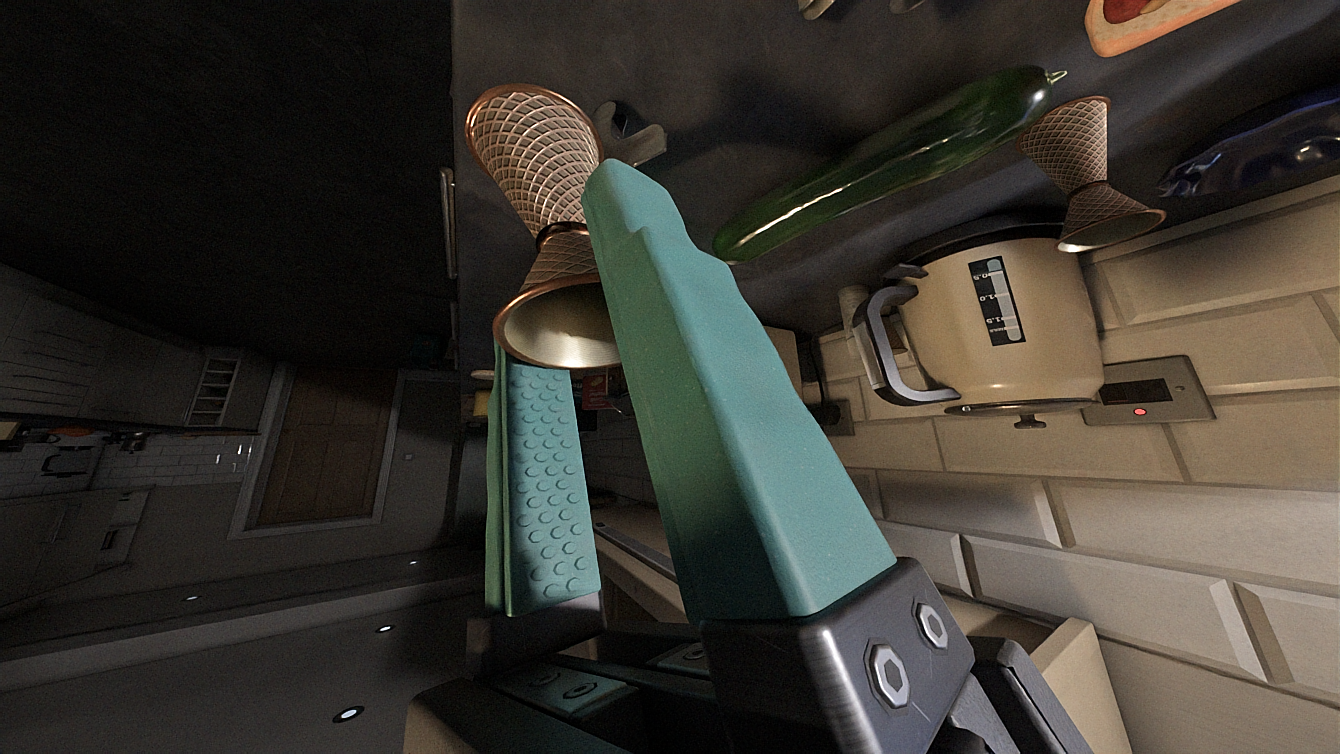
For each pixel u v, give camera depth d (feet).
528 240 1.168
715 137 0.796
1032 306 1.043
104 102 2.984
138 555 9.081
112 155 3.505
